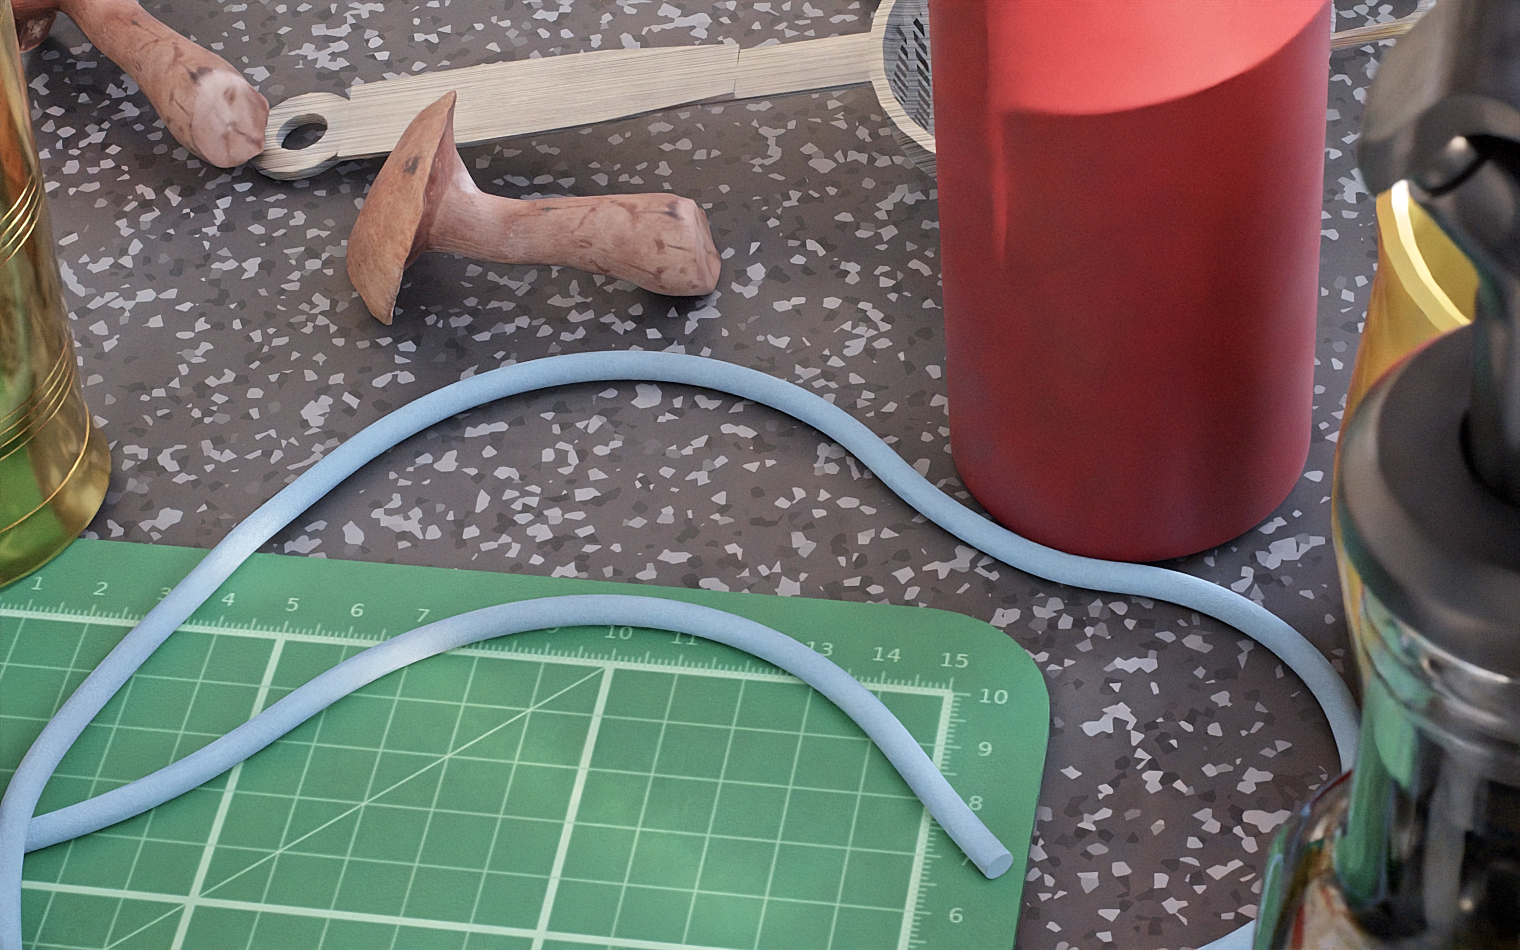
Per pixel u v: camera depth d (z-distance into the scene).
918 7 0.645
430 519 0.596
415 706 0.567
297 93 0.669
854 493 0.594
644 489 0.598
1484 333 0.290
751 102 0.634
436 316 0.628
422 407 0.607
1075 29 0.503
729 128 0.655
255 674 0.573
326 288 0.634
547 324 0.625
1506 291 0.284
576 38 0.674
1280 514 0.585
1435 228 0.518
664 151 0.652
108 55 0.660
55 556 0.591
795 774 0.553
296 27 0.681
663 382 0.614
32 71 0.677
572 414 0.610
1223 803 0.548
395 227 0.605
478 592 0.581
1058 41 0.505
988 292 0.549
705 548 0.588
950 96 0.531
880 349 0.616
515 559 0.590
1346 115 0.647
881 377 0.611
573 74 0.647
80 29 0.684
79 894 0.547
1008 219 0.535
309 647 0.576
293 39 0.679
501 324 0.625
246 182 0.653
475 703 0.566
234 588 0.585
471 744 0.561
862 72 0.630
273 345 0.626
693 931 0.535
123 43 0.655
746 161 0.649
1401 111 0.274
